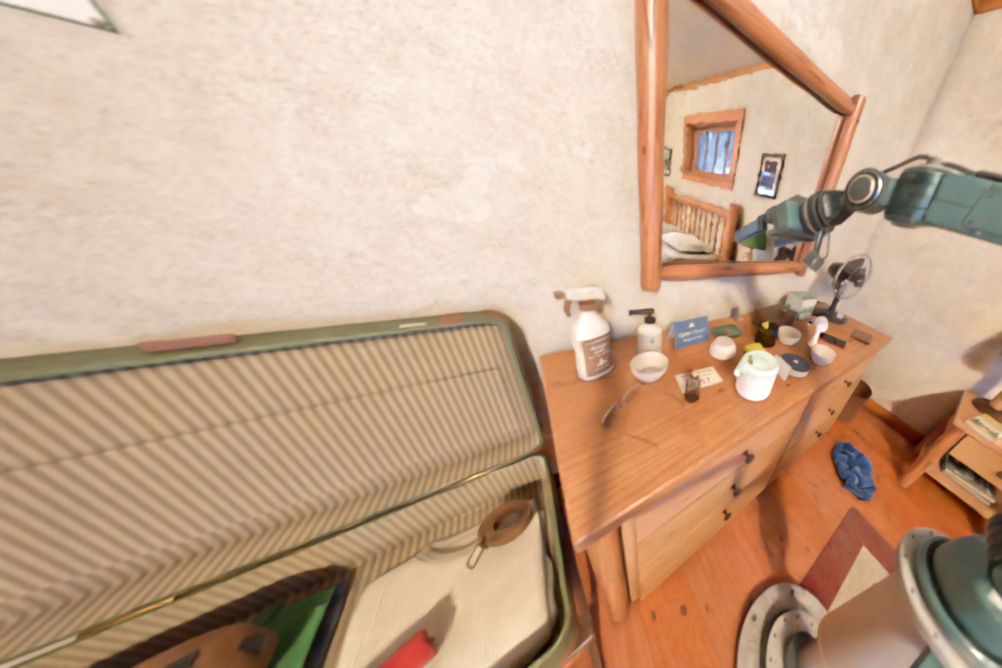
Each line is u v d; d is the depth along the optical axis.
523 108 0.449
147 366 0.340
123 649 0.363
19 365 0.280
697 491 0.612
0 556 0.318
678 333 0.808
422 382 0.521
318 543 0.449
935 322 1.515
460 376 0.555
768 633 0.784
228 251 0.346
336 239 0.395
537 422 0.641
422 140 0.399
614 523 0.400
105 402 0.330
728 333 0.967
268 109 0.317
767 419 0.637
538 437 0.650
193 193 0.314
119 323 0.325
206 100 0.294
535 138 0.477
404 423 0.521
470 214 0.473
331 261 0.402
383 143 0.379
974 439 1.129
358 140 0.365
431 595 0.471
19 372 0.270
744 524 1.105
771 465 1.011
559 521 0.590
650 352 0.707
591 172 0.557
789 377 0.808
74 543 0.345
